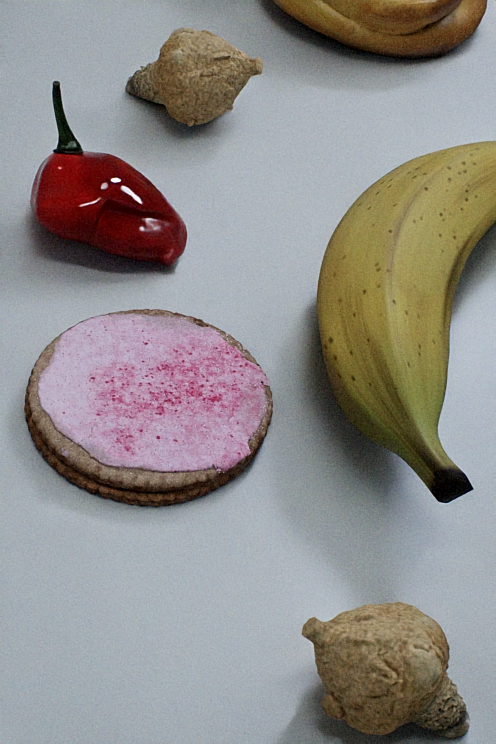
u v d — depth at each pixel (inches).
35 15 21.92
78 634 14.79
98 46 21.62
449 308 17.30
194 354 17.12
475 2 22.77
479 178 18.81
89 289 18.16
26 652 14.57
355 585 15.70
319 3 21.93
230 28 22.44
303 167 20.40
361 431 16.48
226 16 22.64
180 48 19.96
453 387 17.93
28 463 16.18
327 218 19.74
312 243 19.35
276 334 18.10
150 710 14.33
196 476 15.97
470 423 17.56
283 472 16.62
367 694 13.83
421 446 15.67
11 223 18.76
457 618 15.61
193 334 17.35
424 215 17.88
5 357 17.19
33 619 14.84
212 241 19.09
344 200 20.04
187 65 19.91
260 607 15.33
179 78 19.88
